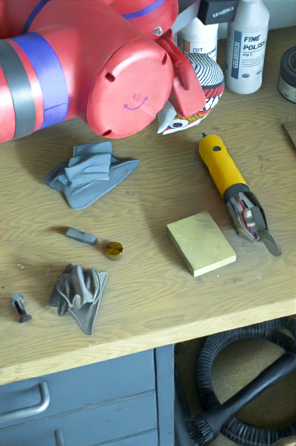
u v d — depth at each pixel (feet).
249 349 5.521
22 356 2.867
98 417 3.521
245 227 3.097
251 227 3.088
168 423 3.851
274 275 3.091
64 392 3.234
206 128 3.715
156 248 3.207
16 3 2.238
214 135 3.487
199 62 3.128
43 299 3.044
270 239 2.928
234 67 3.763
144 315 2.977
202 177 3.486
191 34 3.503
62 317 2.982
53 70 1.997
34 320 2.977
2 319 2.984
